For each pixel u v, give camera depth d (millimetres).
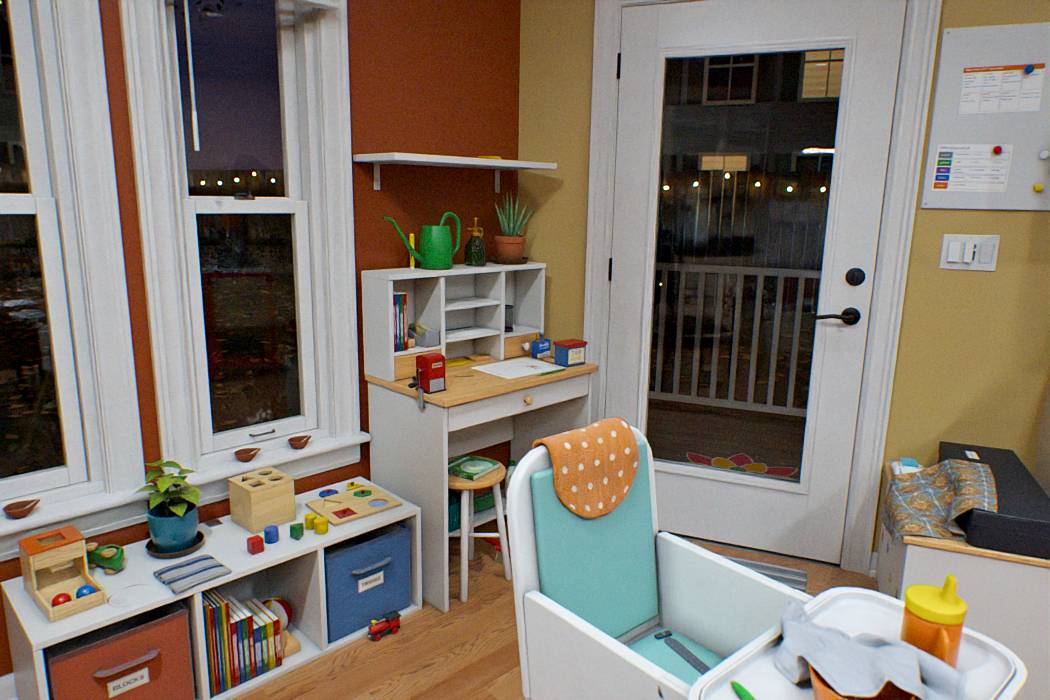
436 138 2602
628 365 2887
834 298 2549
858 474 2614
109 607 1730
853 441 2615
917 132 2344
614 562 1267
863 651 885
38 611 1708
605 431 1259
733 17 2505
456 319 2756
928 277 2424
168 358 2053
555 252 2914
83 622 1668
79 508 1915
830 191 2490
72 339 1937
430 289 2527
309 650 2138
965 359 2428
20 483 1898
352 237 2399
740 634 1237
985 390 2422
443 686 2017
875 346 2514
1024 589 1900
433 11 2507
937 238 2393
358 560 2194
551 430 2893
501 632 2273
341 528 2160
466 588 2432
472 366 2639
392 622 2244
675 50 2589
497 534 2549
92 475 1997
